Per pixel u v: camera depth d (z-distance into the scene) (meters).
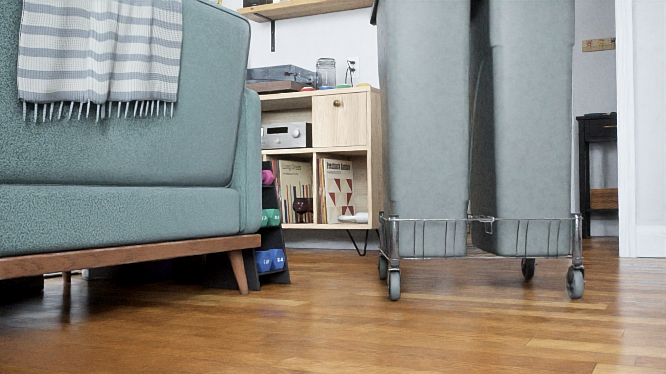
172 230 1.698
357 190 3.664
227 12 1.850
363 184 3.649
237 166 1.981
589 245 3.835
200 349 1.290
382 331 1.446
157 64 1.574
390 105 1.884
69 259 1.397
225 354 1.247
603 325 1.488
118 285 2.257
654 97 3.079
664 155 3.058
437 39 1.862
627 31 3.113
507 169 1.870
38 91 1.290
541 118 1.862
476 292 2.015
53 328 1.514
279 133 3.480
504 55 1.867
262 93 3.573
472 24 2.093
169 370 1.134
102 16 1.392
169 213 1.689
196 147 1.774
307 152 3.367
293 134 3.422
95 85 1.383
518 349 1.265
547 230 1.866
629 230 3.100
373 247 3.652
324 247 3.780
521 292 2.006
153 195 1.639
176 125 1.689
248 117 1.985
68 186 1.443
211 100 1.804
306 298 1.928
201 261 2.277
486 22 1.925
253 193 1.990
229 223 1.913
